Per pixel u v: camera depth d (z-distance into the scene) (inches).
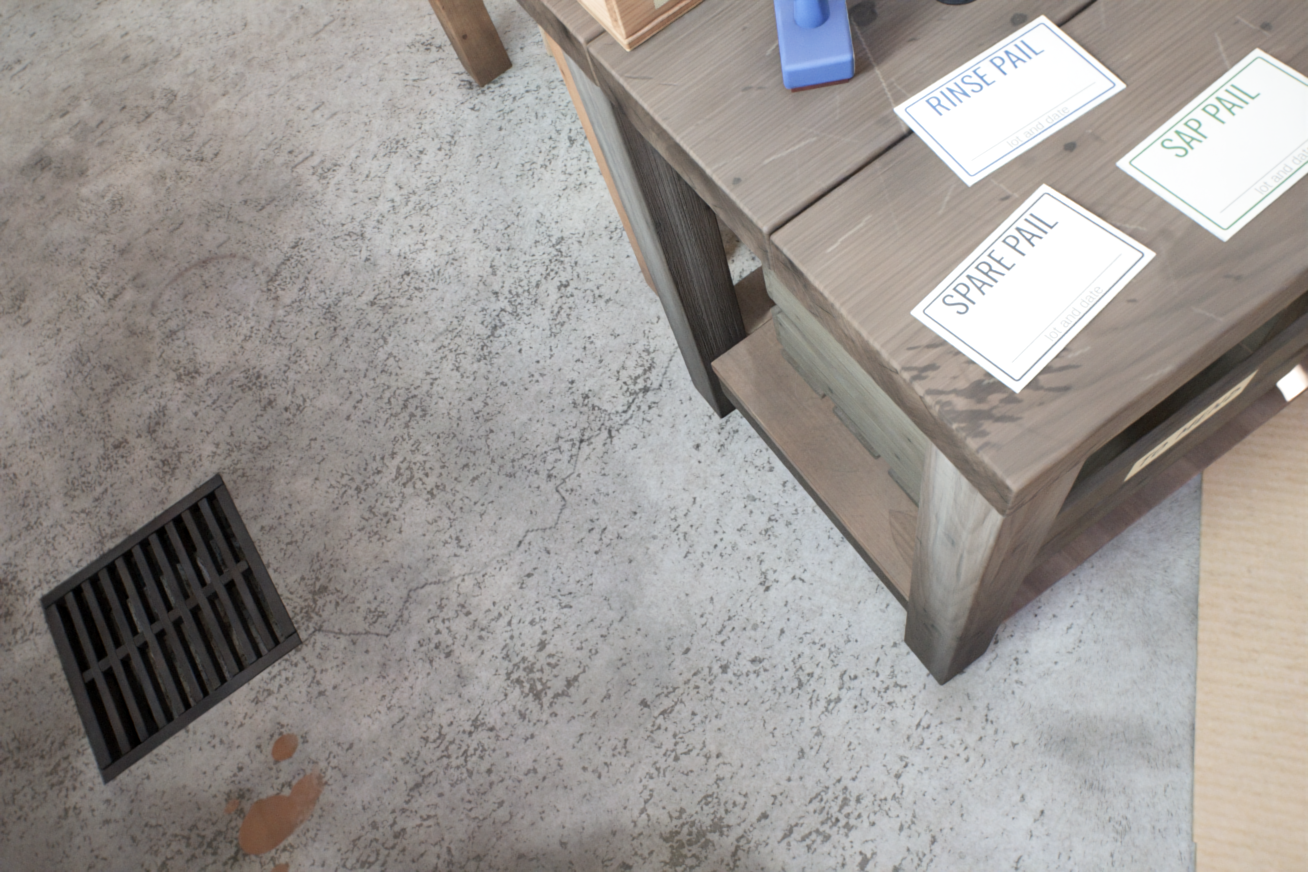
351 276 57.21
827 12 19.15
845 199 18.53
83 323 60.14
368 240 58.02
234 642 54.70
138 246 61.76
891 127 18.96
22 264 63.28
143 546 53.28
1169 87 18.02
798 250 18.30
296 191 60.80
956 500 22.87
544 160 57.63
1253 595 40.24
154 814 46.66
